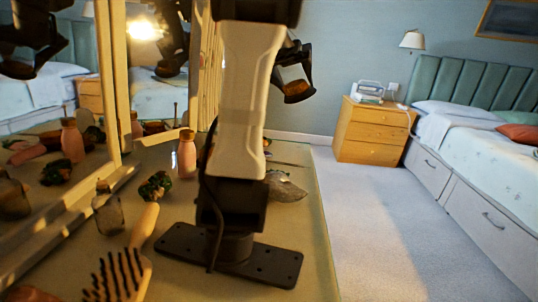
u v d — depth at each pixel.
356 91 2.392
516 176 1.196
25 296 0.218
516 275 1.151
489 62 2.319
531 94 2.416
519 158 1.248
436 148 1.880
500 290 1.187
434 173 1.937
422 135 2.087
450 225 1.666
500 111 2.351
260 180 0.315
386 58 2.426
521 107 2.475
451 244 1.482
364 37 2.354
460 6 2.175
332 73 2.524
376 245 1.438
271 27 0.267
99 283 0.292
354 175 2.256
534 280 1.079
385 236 1.519
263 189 0.340
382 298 1.099
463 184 1.598
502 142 1.500
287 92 0.600
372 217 1.695
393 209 1.804
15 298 0.216
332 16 2.289
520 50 2.306
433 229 1.613
